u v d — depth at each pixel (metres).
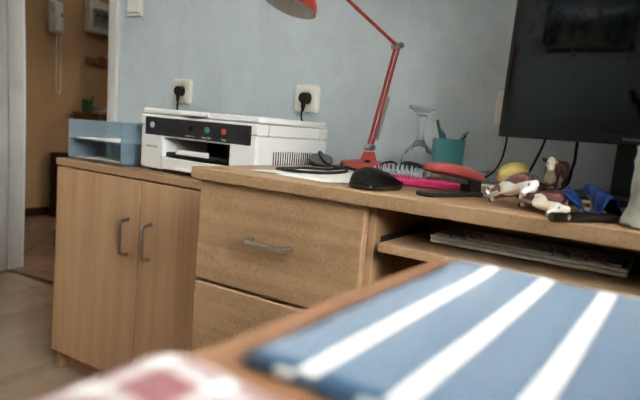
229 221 1.140
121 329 1.645
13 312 2.305
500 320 0.245
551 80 1.174
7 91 2.753
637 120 1.103
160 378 0.168
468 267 0.334
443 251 0.934
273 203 1.076
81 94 4.486
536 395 0.174
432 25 1.547
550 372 0.195
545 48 1.176
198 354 0.194
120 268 1.631
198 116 1.484
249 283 1.122
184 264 1.490
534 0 1.181
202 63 2.013
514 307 0.266
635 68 1.099
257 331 0.220
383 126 1.645
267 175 1.104
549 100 1.178
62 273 1.781
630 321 0.264
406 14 1.585
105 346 1.689
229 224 1.141
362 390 0.166
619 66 1.112
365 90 1.669
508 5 1.438
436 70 1.548
